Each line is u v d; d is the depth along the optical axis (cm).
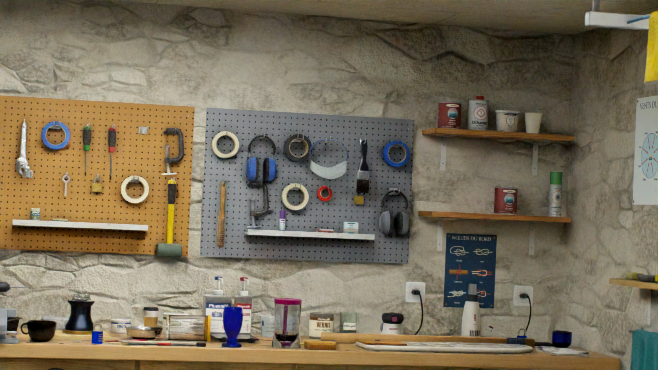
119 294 621.2
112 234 618.4
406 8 606.8
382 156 643.6
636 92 598.0
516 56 659.7
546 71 662.7
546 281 661.9
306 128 636.5
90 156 616.7
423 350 584.5
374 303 644.8
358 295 643.3
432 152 651.0
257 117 632.0
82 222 606.1
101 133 617.8
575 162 657.0
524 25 643.0
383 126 643.9
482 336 641.3
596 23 322.7
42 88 615.1
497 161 657.4
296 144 635.5
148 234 621.6
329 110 641.2
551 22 629.6
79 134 615.8
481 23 642.7
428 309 650.0
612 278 580.2
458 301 652.7
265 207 630.3
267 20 635.7
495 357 584.9
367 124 642.3
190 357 559.0
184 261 627.2
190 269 627.7
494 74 657.4
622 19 324.0
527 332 659.8
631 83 603.1
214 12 630.8
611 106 621.6
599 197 629.3
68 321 578.6
